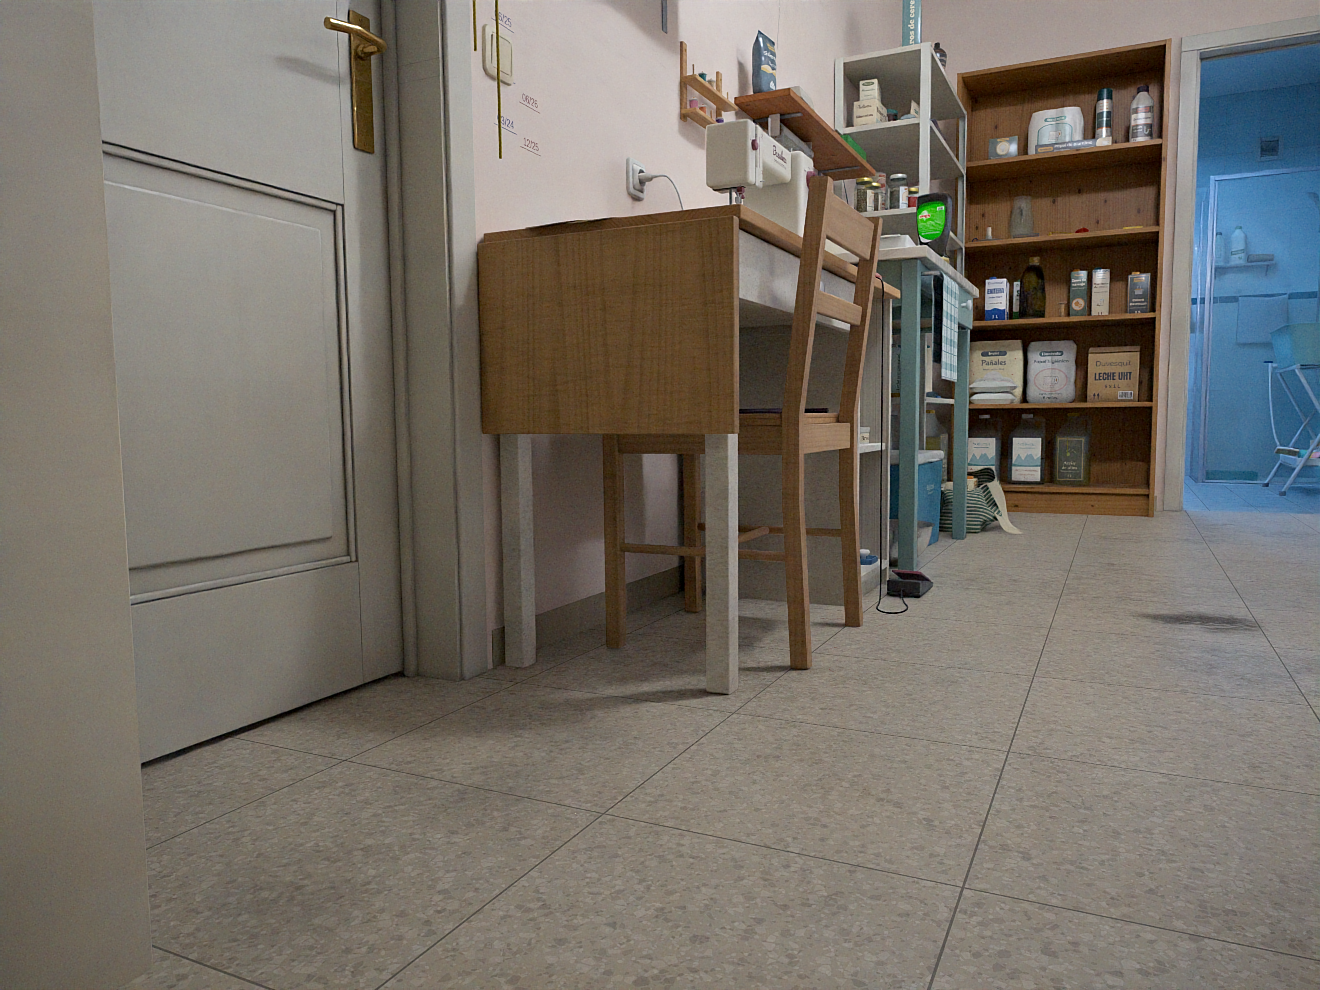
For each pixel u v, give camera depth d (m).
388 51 1.546
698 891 0.893
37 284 0.525
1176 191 4.149
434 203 1.546
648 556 2.251
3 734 0.516
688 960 0.780
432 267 1.559
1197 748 1.260
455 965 0.776
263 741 1.321
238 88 1.308
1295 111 6.147
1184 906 0.858
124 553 0.576
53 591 0.538
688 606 2.167
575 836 1.013
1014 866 0.937
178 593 1.253
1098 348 4.177
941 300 2.656
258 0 1.333
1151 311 4.233
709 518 1.506
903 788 1.134
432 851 0.981
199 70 1.253
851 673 1.641
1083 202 4.317
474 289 1.600
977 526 3.528
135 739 0.586
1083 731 1.331
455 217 1.549
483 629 1.653
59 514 0.539
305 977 0.761
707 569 1.516
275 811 1.085
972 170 4.304
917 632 1.944
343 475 1.523
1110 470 4.363
